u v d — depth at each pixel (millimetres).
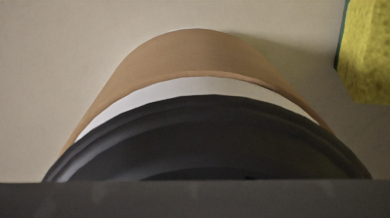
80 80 226
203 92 136
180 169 117
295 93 157
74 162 128
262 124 126
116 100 151
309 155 125
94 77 226
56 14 220
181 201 70
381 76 195
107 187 75
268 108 129
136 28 221
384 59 193
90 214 66
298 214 66
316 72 227
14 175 236
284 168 118
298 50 224
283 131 126
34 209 68
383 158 236
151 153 120
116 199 71
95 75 226
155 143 122
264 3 220
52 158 235
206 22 221
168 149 120
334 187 74
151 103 129
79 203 70
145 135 125
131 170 119
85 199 71
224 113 126
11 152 234
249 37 223
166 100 129
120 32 222
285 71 226
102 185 76
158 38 199
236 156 118
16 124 231
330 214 66
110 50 223
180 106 128
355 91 197
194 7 220
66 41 222
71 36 222
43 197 72
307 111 152
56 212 67
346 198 71
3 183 77
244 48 188
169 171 117
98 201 70
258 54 193
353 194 72
